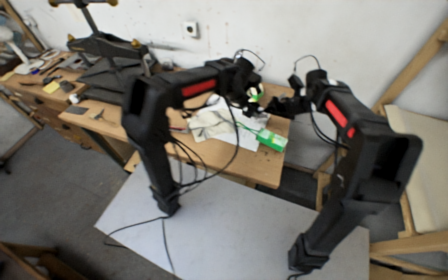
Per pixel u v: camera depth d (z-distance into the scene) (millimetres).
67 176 1610
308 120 1120
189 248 521
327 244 339
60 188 1537
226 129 776
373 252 597
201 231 550
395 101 813
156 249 520
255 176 658
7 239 1267
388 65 707
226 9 769
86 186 1547
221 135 774
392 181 231
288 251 500
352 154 239
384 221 775
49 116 1351
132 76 289
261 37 819
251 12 746
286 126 795
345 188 247
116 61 932
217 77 394
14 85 1086
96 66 914
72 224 1348
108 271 1158
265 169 674
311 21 693
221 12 787
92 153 1763
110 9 945
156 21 925
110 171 1635
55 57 1289
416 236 450
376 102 835
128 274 1149
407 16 559
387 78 749
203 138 766
